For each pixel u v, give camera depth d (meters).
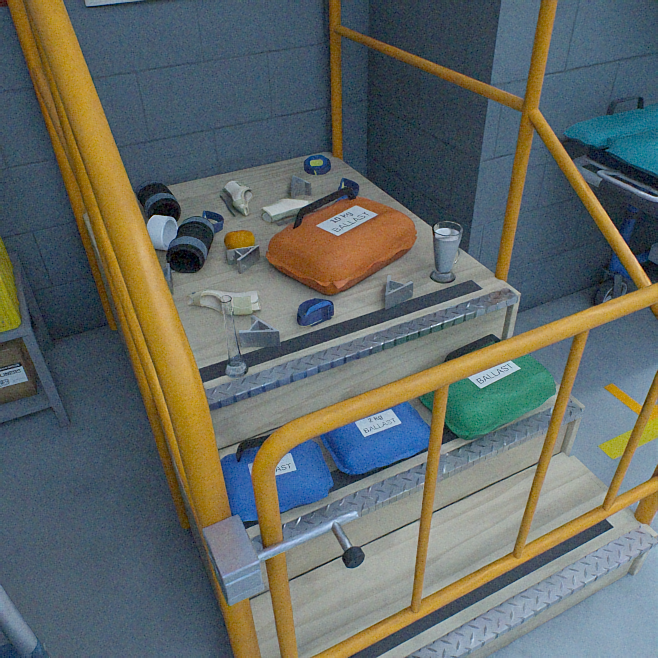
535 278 2.304
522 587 1.316
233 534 0.685
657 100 2.069
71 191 1.969
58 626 1.448
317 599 1.307
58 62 0.679
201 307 1.583
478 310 1.539
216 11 1.945
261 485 0.650
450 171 2.012
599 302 2.318
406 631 1.247
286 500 1.255
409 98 2.101
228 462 1.306
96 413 2.004
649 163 1.642
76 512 1.701
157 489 1.755
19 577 1.550
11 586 1.531
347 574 1.351
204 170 2.218
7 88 1.803
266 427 1.455
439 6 1.817
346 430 1.363
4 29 1.722
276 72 2.140
